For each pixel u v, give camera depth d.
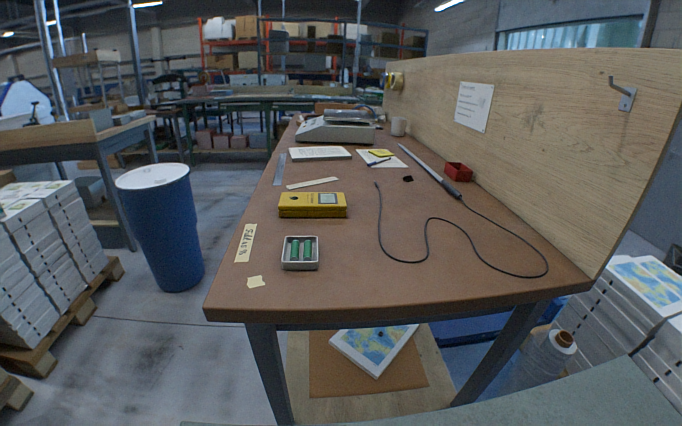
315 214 0.571
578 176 0.446
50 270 0.960
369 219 0.580
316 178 0.778
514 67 0.605
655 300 0.633
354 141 1.134
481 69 0.753
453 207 0.656
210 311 0.341
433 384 0.870
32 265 0.862
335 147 1.046
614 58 0.339
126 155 3.445
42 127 1.162
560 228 0.494
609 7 2.234
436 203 0.671
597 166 0.401
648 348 0.601
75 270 1.121
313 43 3.470
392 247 0.491
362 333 1.047
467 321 1.269
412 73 1.356
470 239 0.520
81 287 1.153
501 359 0.587
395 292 0.389
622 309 0.719
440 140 1.077
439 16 6.968
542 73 0.514
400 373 0.912
